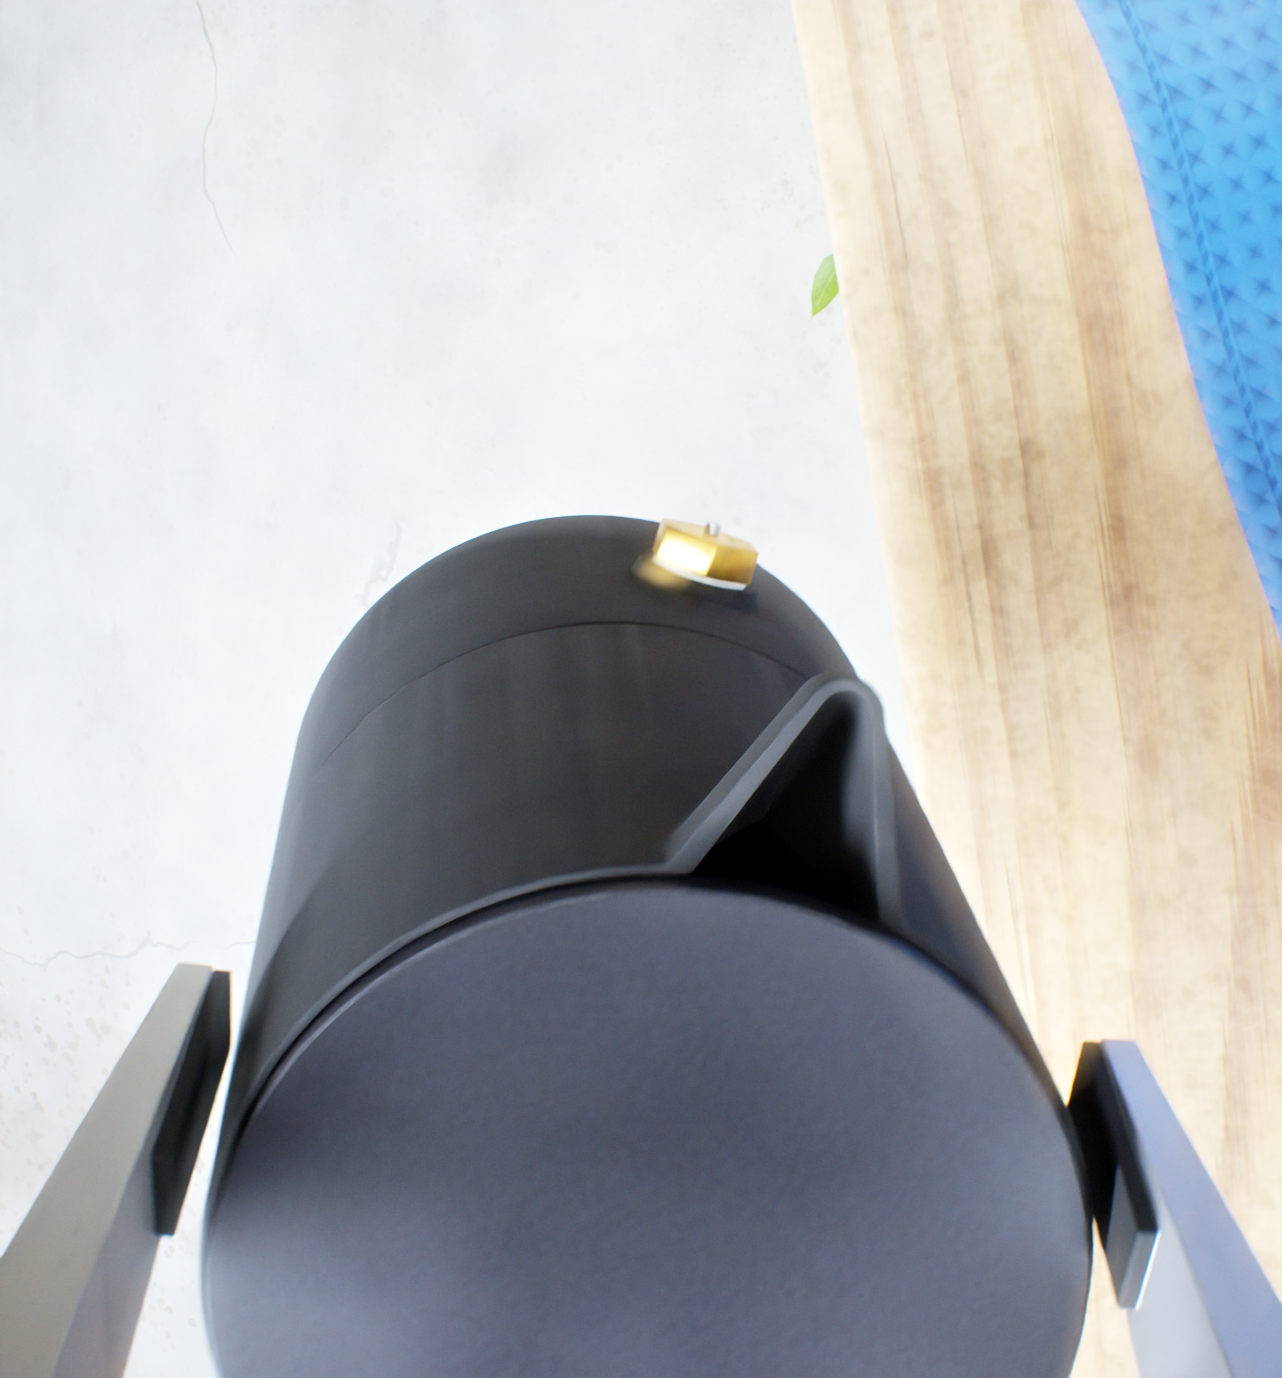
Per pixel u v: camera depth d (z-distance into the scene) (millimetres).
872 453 438
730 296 1466
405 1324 193
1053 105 399
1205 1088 429
